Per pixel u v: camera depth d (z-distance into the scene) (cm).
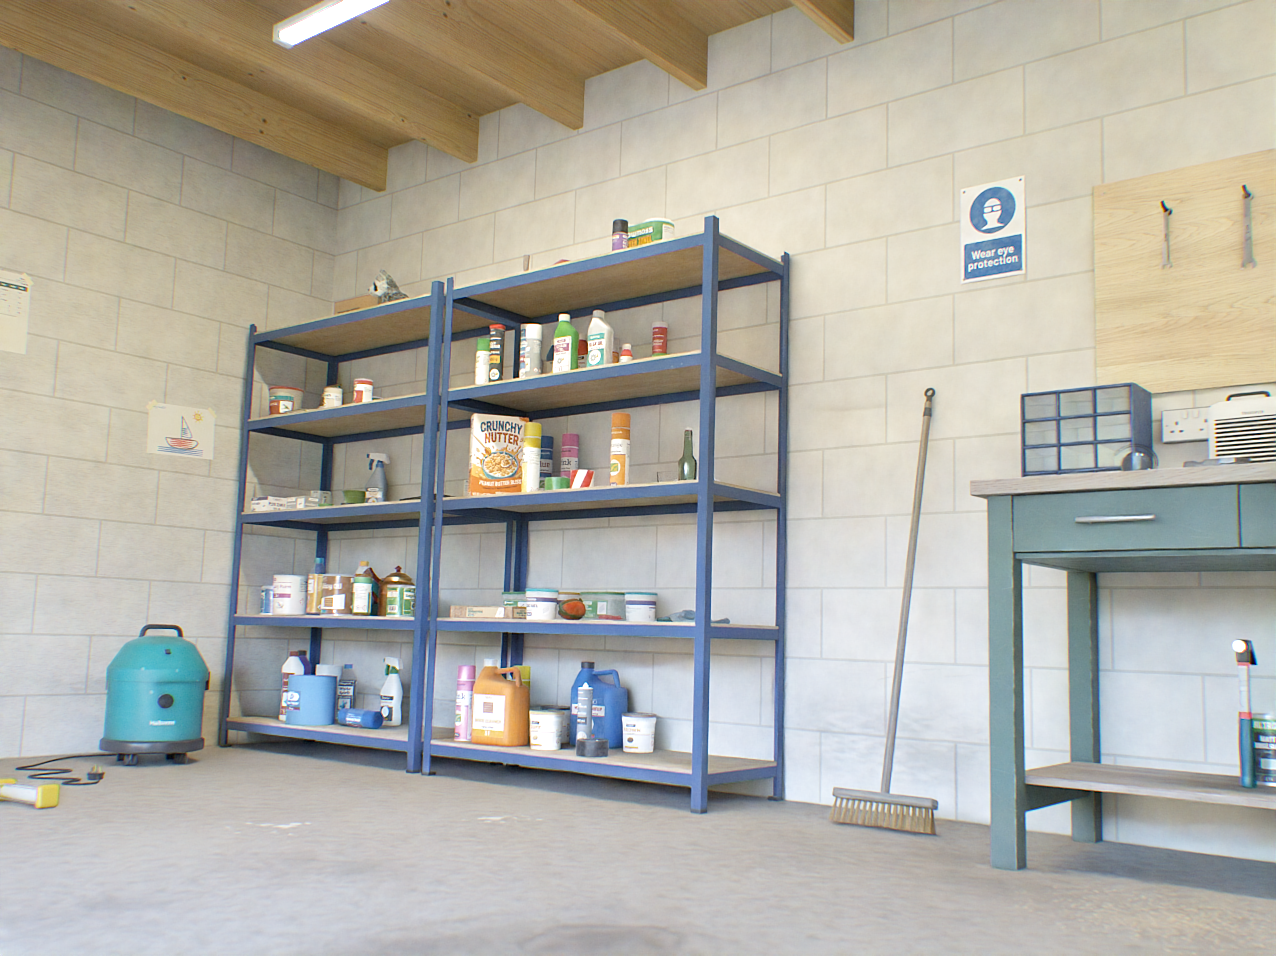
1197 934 218.0
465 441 495.7
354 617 454.0
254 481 525.8
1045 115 355.4
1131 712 320.8
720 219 426.3
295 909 216.3
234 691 512.4
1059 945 206.4
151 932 197.9
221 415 514.9
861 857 284.4
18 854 260.7
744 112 425.3
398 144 546.5
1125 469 281.4
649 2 412.3
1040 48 358.9
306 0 423.9
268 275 537.4
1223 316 316.9
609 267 408.3
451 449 500.5
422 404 444.0
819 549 385.6
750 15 424.9
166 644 432.7
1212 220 321.5
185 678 431.0
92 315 472.8
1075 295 343.4
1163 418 320.7
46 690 450.9
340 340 523.5
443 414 435.7
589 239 465.2
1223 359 315.6
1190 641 313.8
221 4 417.8
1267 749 277.4
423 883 241.2
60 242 464.6
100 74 444.8
